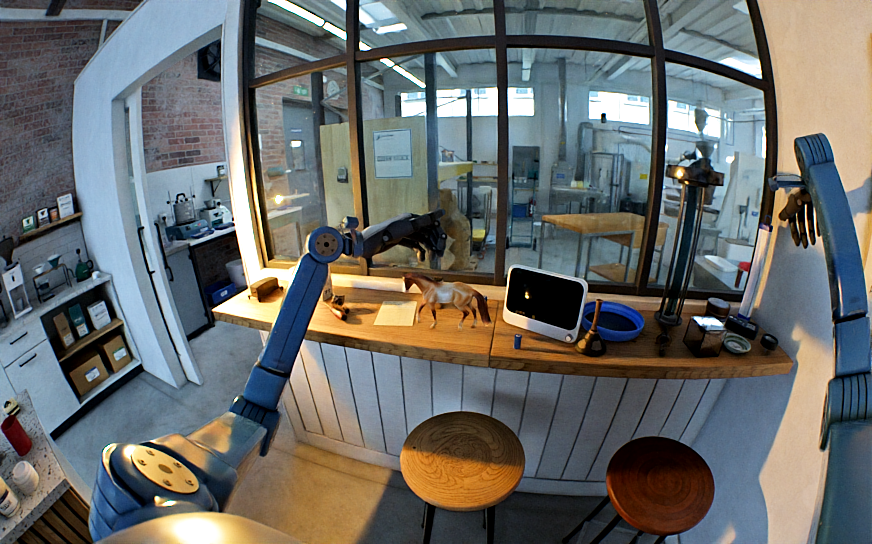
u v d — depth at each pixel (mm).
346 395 1331
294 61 4233
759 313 708
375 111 7257
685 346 655
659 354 635
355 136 947
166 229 2604
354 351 1221
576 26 4045
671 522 451
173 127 2571
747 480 538
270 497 1233
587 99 6343
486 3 3619
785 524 261
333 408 1393
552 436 1120
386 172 2289
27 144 993
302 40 4286
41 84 921
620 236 2333
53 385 1126
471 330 812
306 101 4766
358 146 958
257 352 2439
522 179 7430
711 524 614
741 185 3270
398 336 795
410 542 1070
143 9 919
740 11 1732
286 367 623
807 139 247
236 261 3394
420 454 757
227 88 970
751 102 4804
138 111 1303
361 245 692
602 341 676
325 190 2476
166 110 2430
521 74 6557
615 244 5188
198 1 855
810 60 270
